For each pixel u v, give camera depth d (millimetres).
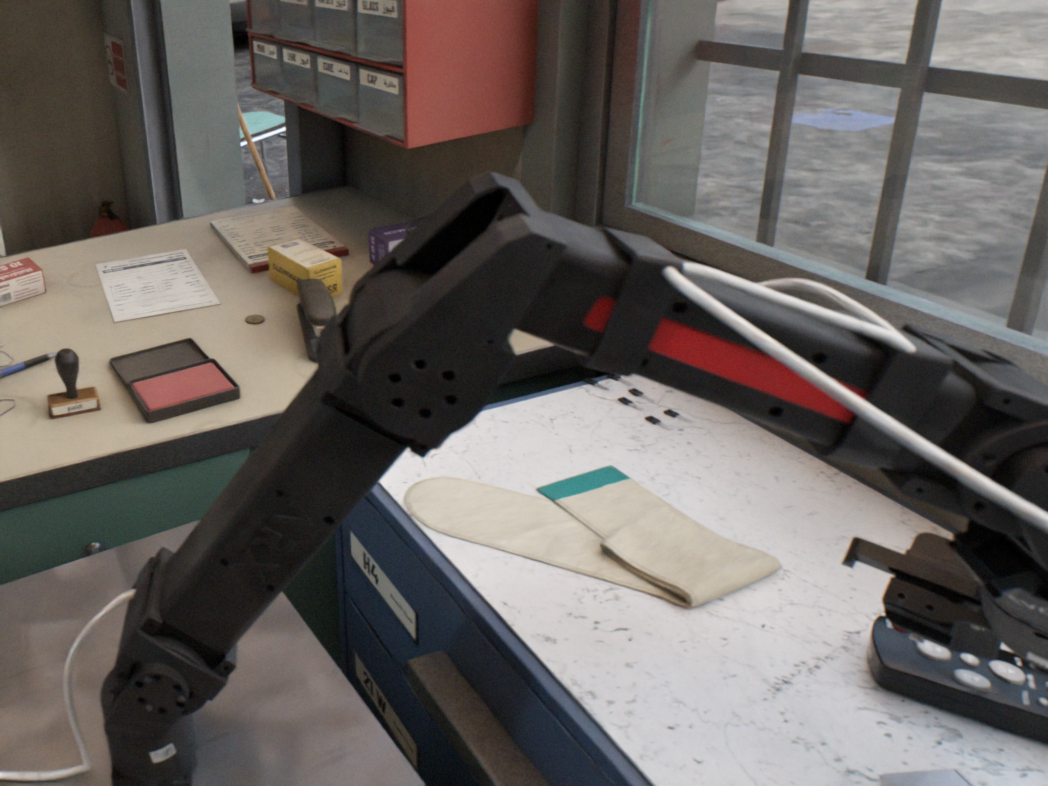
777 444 766
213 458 899
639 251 368
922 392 354
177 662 506
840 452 375
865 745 513
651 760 523
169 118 2533
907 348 350
